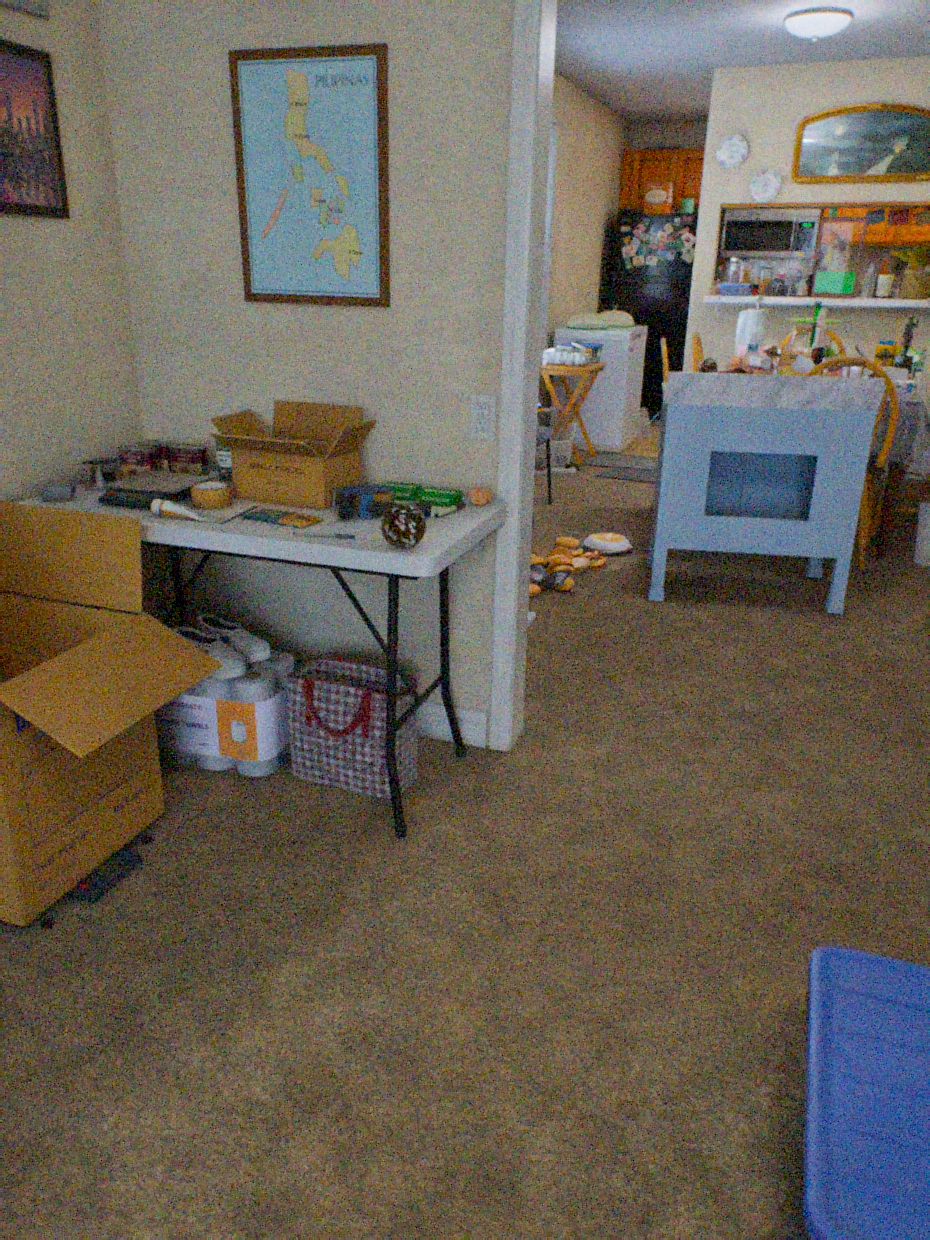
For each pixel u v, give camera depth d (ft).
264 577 9.491
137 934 6.632
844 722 9.889
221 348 8.832
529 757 9.059
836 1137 4.069
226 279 8.593
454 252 7.839
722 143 20.270
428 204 7.786
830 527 12.516
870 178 19.618
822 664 11.306
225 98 8.069
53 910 6.861
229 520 7.512
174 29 8.028
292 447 7.594
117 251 8.763
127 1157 5.028
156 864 7.384
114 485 7.981
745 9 15.357
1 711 6.001
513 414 8.073
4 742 6.061
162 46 8.108
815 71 19.413
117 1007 5.999
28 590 7.516
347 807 8.182
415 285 8.035
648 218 26.220
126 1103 5.337
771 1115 5.342
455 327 8.035
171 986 6.172
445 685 8.723
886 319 20.377
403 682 8.440
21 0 7.381
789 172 20.109
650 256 26.506
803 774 8.867
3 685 5.953
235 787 8.458
